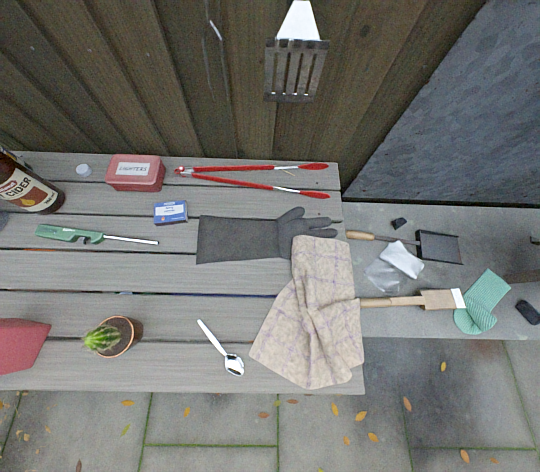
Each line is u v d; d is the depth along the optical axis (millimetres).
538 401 1058
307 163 619
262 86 448
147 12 338
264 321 468
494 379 1085
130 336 404
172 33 372
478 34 336
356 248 775
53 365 433
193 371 436
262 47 382
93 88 469
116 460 937
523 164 618
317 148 621
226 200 570
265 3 327
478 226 820
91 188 571
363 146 605
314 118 515
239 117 530
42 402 998
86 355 440
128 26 360
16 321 427
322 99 468
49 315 463
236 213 558
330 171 611
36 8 345
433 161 614
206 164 607
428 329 690
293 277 492
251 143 605
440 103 446
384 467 955
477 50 356
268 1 325
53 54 397
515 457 981
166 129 568
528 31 331
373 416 1018
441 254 770
